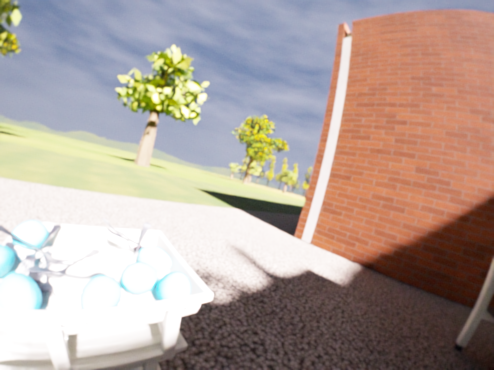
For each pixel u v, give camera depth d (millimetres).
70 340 218
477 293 728
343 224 1669
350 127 1728
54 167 2127
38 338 182
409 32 1245
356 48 1702
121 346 259
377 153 1514
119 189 2106
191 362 373
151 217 1441
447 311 732
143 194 2234
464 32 807
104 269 317
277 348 481
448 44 966
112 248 404
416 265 1145
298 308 724
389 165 1426
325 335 565
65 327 144
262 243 1556
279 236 1933
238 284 828
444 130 1083
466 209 921
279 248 1526
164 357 244
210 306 624
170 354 252
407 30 1258
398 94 1383
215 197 3836
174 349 256
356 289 993
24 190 983
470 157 919
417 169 1246
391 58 1417
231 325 551
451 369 302
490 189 783
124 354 245
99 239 385
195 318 542
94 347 230
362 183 1590
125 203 1594
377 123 1529
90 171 2726
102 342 248
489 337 379
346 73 1790
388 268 1306
